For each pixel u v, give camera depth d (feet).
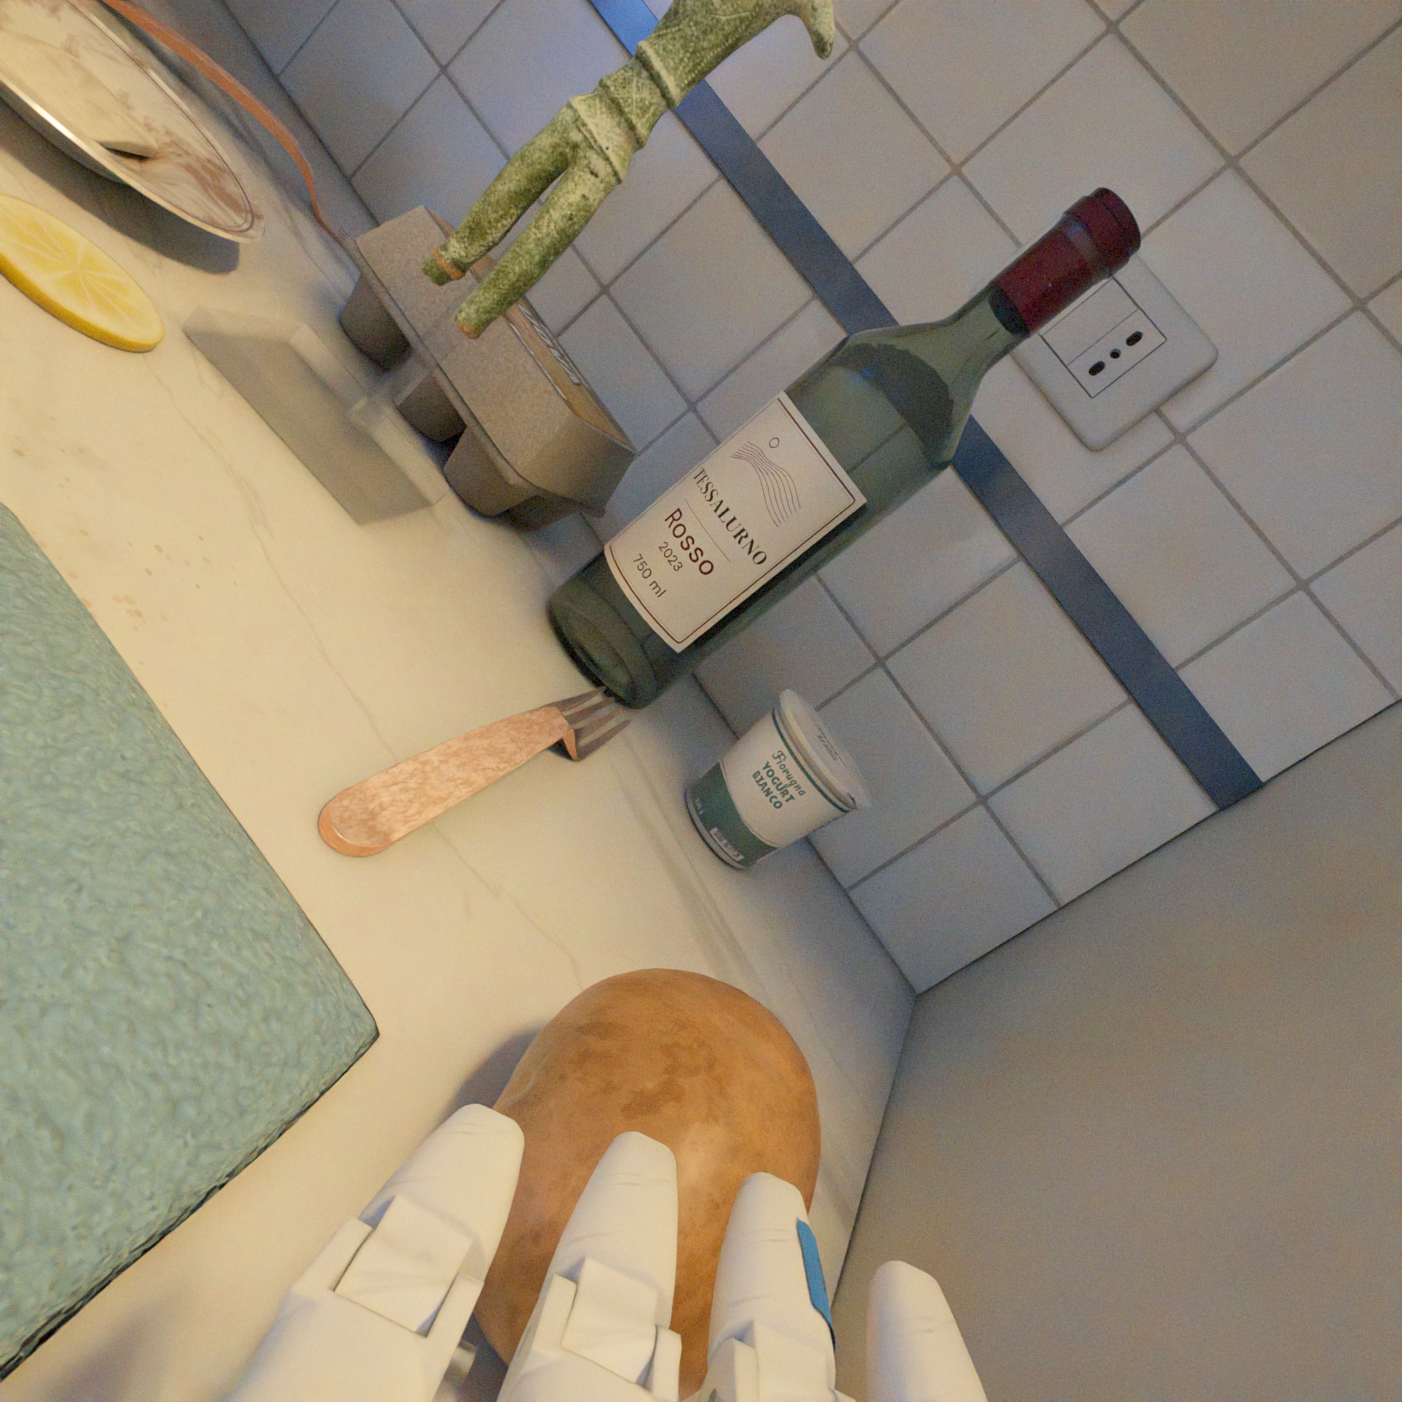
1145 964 1.195
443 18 2.019
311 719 0.812
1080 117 1.633
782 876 1.584
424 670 1.027
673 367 1.890
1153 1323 0.617
